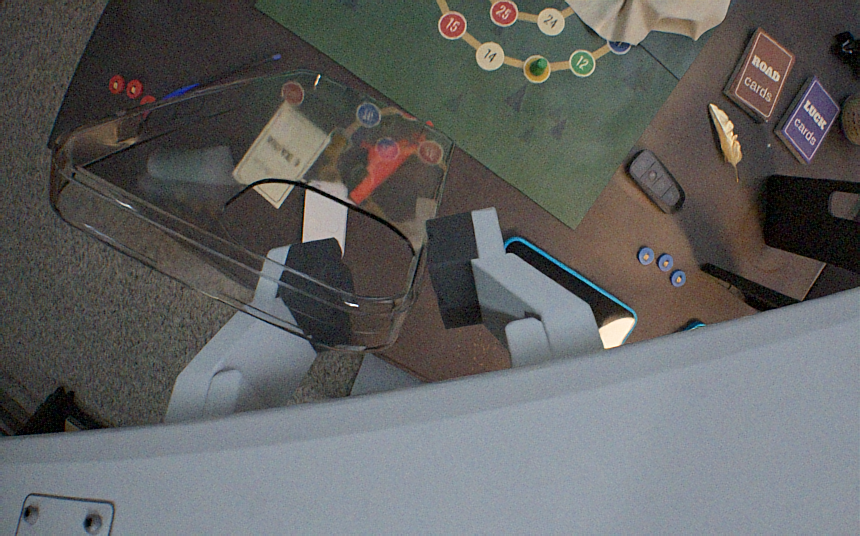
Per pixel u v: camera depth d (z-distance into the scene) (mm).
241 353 70
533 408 52
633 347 59
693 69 454
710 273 486
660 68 444
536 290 77
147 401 1028
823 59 487
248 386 65
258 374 74
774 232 499
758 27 446
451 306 91
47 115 782
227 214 382
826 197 415
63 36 745
